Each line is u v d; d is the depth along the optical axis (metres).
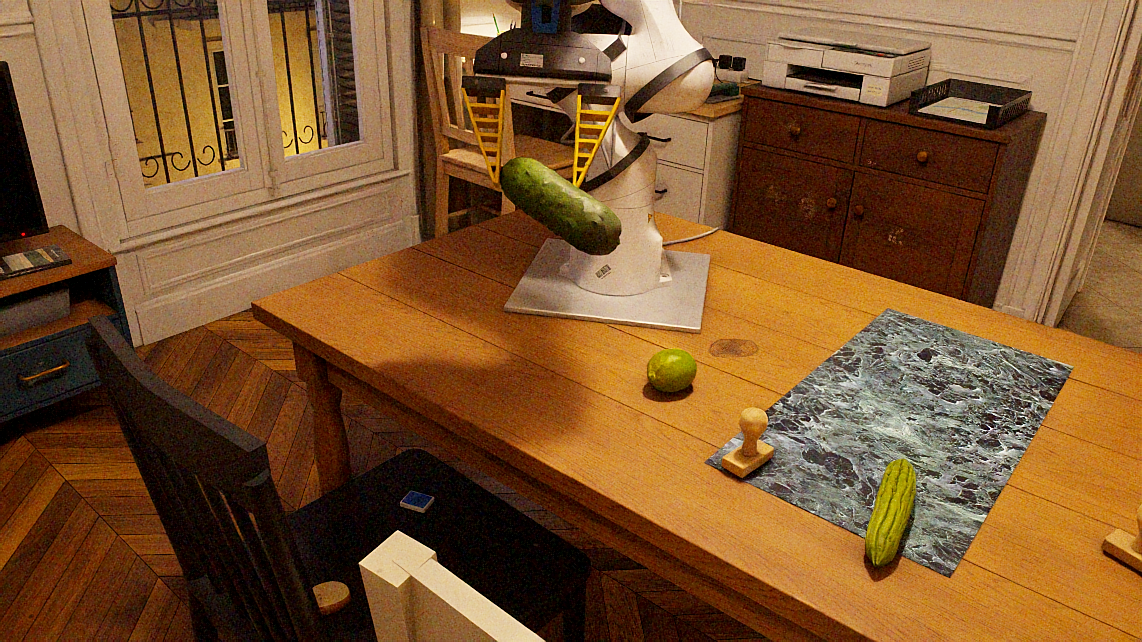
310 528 1.264
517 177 0.767
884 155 2.484
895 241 2.546
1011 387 1.120
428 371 1.116
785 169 2.710
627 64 1.185
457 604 0.485
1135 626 0.741
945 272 2.476
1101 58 2.404
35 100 2.228
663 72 1.180
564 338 1.213
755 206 2.824
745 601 0.885
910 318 1.303
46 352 2.081
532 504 2.035
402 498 1.335
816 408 1.060
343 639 1.075
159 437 0.844
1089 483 0.933
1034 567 0.809
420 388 1.077
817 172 2.641
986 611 0.756
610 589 1.788
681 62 1.180
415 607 0.516
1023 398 1.095
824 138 2.589
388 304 1.296
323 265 3.136
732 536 0.841
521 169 0.769
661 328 1.245
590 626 1.694
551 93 1.224
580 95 0.779
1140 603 0.767
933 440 1.002
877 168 2.511
